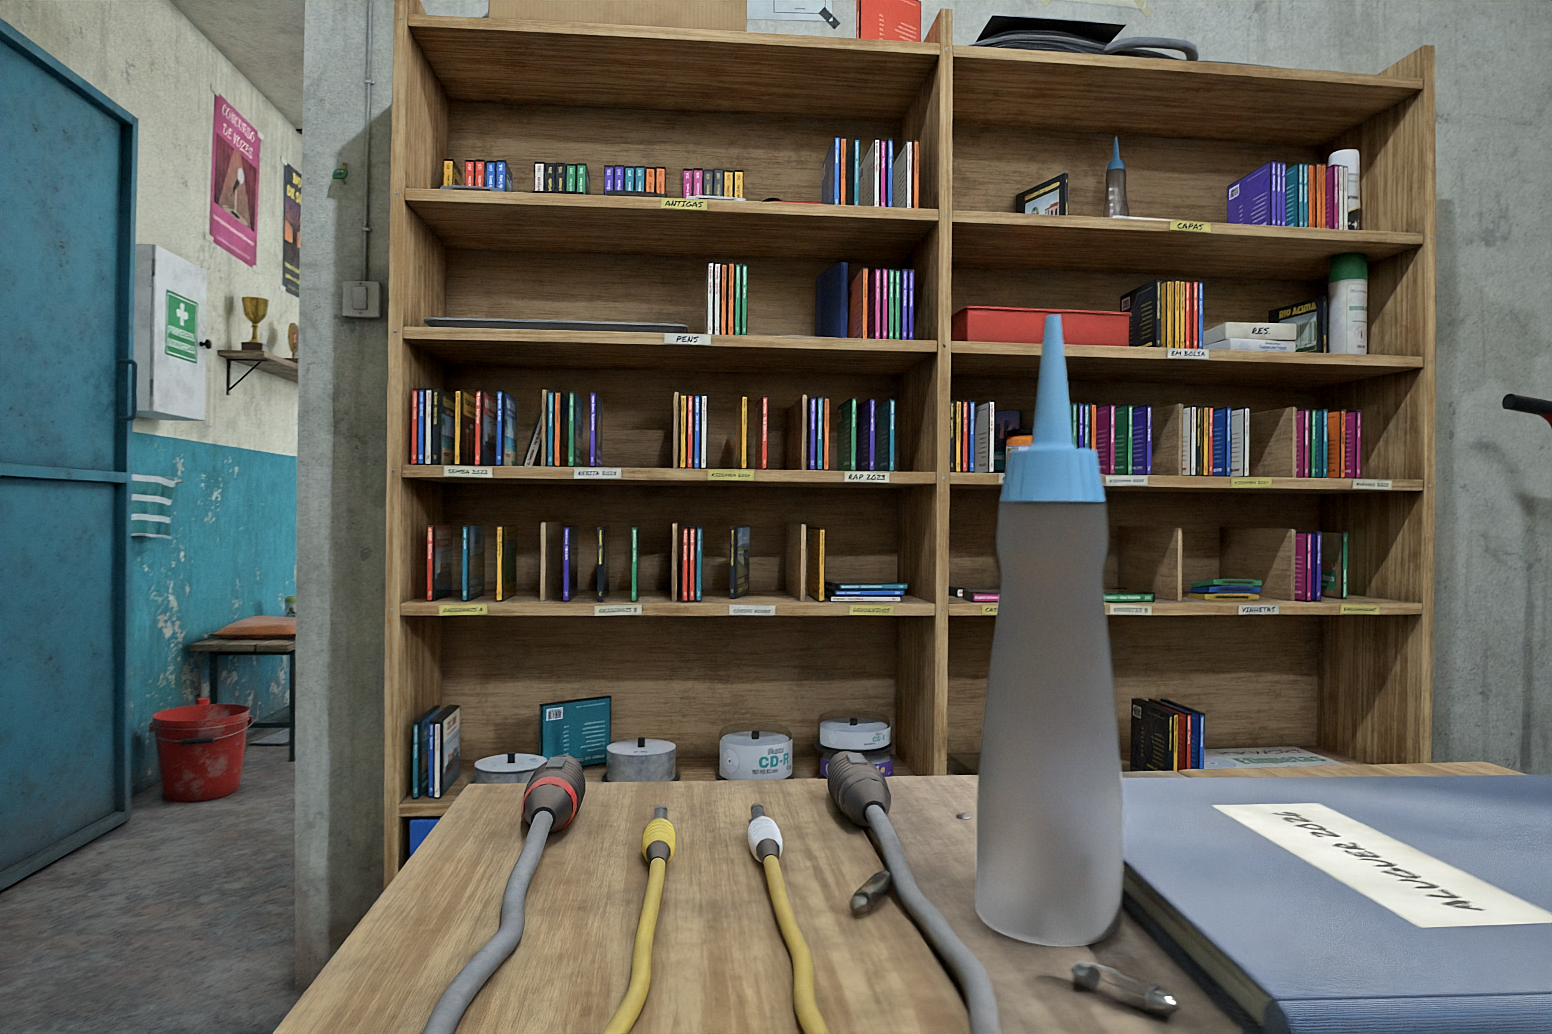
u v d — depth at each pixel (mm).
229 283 3659
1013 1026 274
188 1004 1749
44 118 2391
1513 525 2052
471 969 289
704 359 1723
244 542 3817
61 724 2492
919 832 444
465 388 1825
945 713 1622
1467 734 2042
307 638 1809
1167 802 432
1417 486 1709
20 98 2299
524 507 1836
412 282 1590
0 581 2259
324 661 1812
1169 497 1962
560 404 1592
